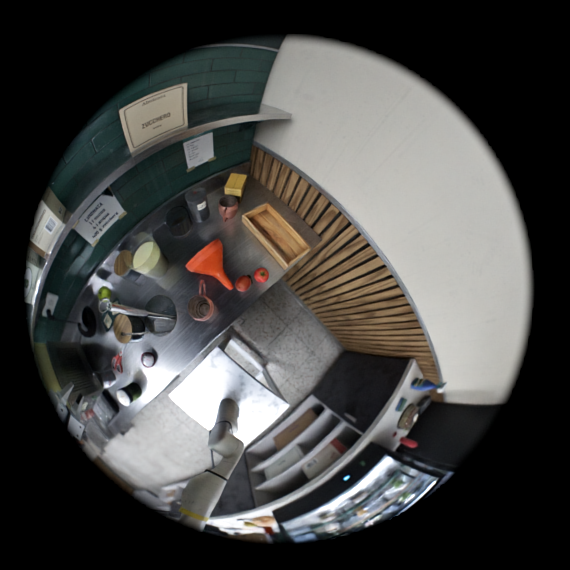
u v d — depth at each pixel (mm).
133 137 112
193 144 365
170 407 1027
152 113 92
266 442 1074
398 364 817
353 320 1064
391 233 467
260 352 1411
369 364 1070
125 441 567
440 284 393
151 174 340
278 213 670
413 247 423
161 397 1029
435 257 363
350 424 702
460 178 129
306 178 563
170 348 484
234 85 190
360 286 804
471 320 292
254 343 1418
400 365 794
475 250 199
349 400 907
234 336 1387
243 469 725
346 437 765
